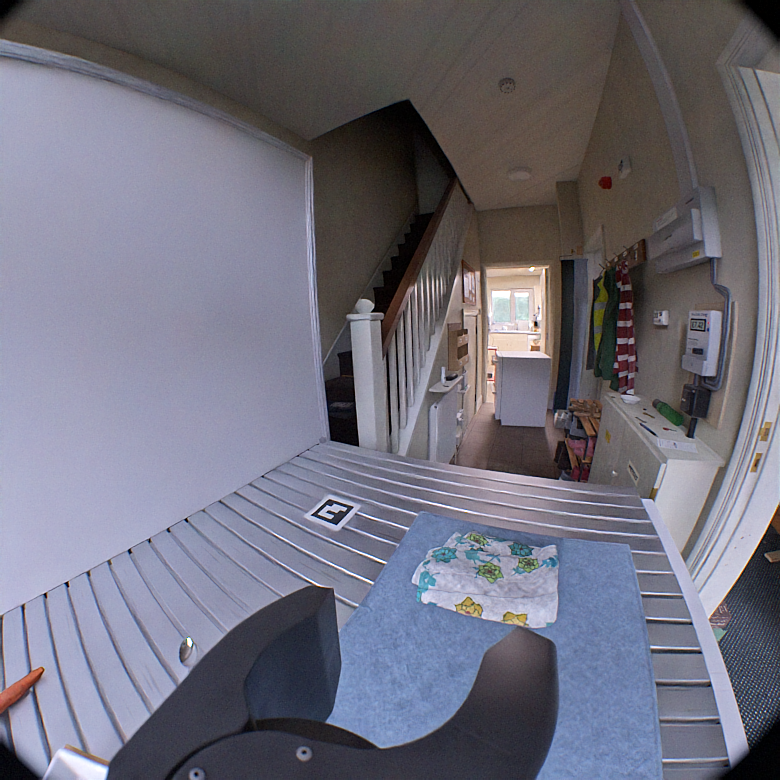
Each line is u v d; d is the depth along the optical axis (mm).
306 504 587
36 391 262
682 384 759
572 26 594
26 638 137
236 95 1129
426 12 685
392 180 3075
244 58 862
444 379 1940
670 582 246
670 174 640
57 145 208
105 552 340
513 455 2409
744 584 549
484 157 2067
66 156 229
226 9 540
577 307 2485
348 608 329
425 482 659
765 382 330
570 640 227
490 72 1051
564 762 95
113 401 383
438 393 2023
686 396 631
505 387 3000
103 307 355
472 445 2704
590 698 148
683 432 684
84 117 227
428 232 1838
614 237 1455
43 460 267
